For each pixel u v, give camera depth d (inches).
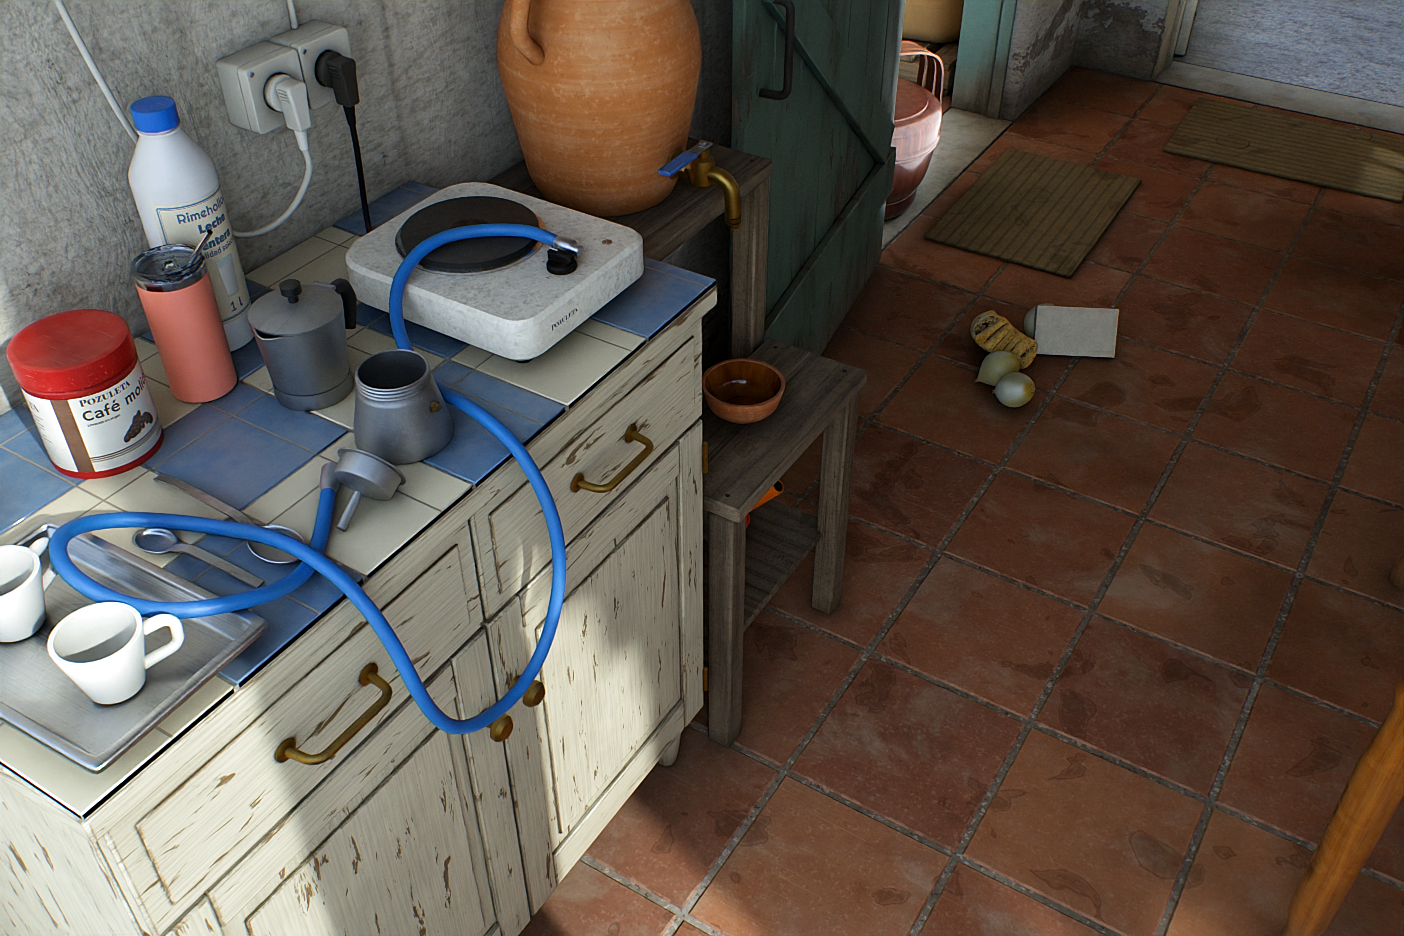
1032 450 102.65
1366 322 116.88
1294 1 179.42
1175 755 79.46
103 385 45.30
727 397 74.18
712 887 72.41
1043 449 102.75
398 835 51.77
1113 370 111.15
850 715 81.90
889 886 72.43
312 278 58.03
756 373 74.35
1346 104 153.15
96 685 37.74
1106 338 111.92
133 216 52.74
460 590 49.19
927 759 79.23
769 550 83.15
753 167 71.64
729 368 74.27
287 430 49.41
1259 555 93.26
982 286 121.86
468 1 65.29
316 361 48.99
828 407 74.19
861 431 104.75
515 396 51.10
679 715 73.24
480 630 51.87
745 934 70.18
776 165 87.42
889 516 96.56
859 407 107.07
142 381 47.18
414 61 63.42
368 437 47.34
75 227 50.67
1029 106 152.96
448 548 47.72
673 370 58.08
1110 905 71.52
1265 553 93.42
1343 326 116.39
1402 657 85.67
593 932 70.29
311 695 43.53
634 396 55.78
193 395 50.39
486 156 70.51
